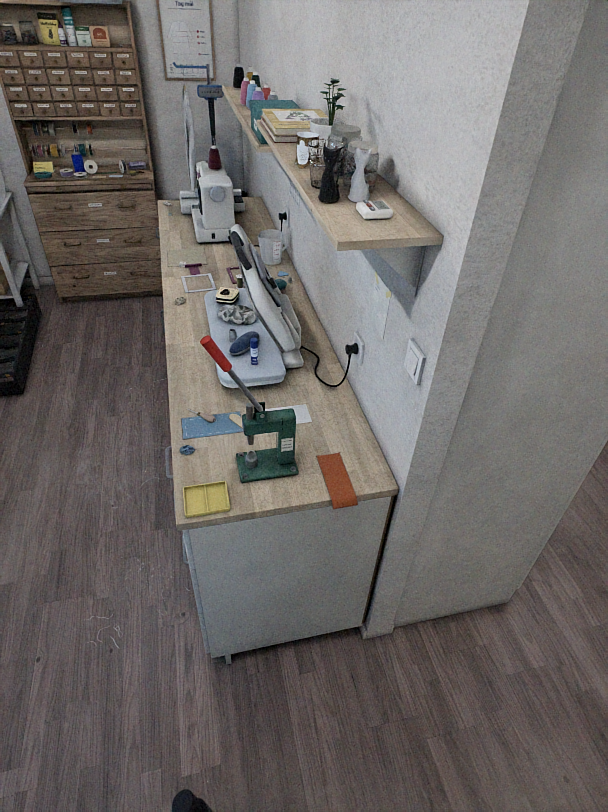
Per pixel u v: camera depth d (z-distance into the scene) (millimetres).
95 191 3695
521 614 2167
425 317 1198
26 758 1707
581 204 1013
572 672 1996
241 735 1785
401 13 1134
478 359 1223
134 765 1706
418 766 1739
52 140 3453
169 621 2077
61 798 1631
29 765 1693
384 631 2053
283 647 2019
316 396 1781
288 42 2121
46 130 3331
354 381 1793
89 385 3169
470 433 1398
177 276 2392
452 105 979
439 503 1585
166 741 1762
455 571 1904
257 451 1549
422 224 1108
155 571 2242
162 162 3712
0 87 3222
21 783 1655
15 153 3467
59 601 2120
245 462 1513
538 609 2187
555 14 767
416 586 1909
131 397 3102
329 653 2010
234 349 1789
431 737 1806
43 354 3387
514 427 1426
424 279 1179
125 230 3611
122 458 2729
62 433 2848
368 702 1883
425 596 1981
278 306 1767
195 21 3231
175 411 1691
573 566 2354
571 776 1737
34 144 3444
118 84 3199
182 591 2177
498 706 1892
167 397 3117
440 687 1933
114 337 3571
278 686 1911
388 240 1044
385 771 1724
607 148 949
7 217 3707
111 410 3007
